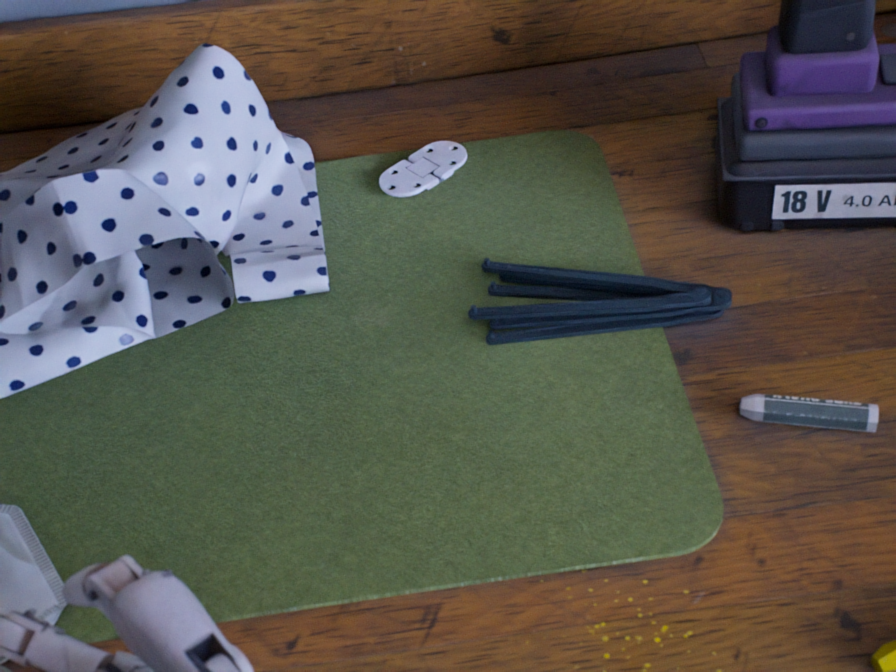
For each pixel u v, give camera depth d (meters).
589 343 0.664
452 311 0.691
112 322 0.675
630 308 0.659
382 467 0.614
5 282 0.674
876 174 0.684
